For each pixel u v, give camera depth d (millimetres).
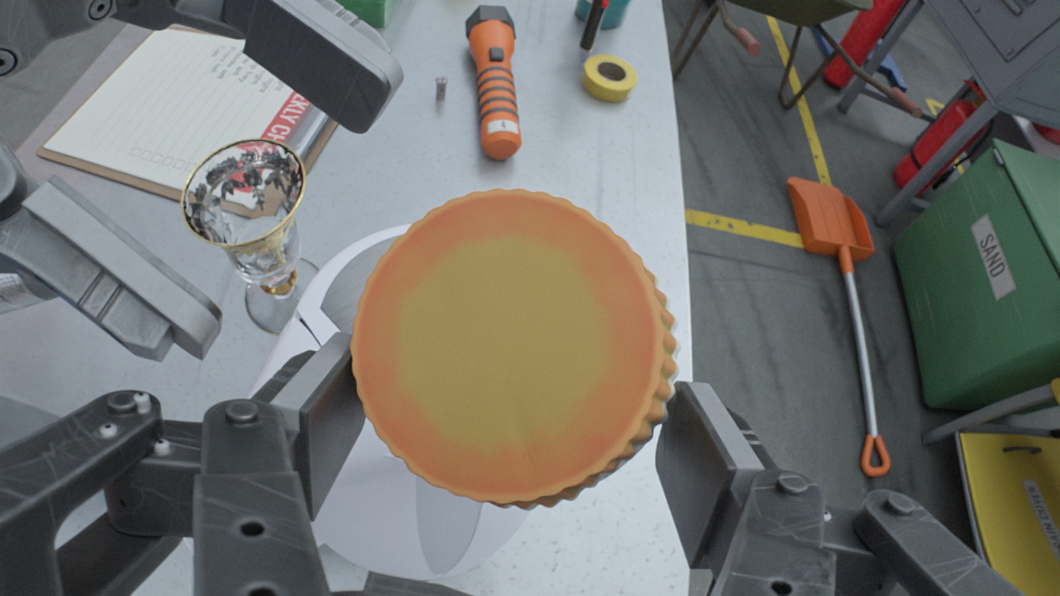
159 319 75
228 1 102
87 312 69
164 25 105
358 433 113
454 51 584
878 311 1542
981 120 1243
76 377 343
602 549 362
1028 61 1100
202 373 371
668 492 107
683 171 1665
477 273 99
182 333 77
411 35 588
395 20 599
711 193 1641
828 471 1257
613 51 630
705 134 1771
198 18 105
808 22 1599
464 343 97
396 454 94
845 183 1802
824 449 1286
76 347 354
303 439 80
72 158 433
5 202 62
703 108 1838
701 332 1397
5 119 1353
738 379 1348
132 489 62
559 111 561
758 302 1474
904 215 1796
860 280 1589
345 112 118
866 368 1381
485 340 96
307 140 470
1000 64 1176
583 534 365
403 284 101
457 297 99
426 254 101
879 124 2058
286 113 497
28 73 1460
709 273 1492
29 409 295
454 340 97
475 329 97
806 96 2021
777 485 74
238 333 392
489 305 97
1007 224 1135
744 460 84
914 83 2359
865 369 1382
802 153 1829
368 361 98
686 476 99
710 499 86
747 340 1409
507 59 538
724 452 86
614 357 92
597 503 378
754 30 2201
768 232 1606
